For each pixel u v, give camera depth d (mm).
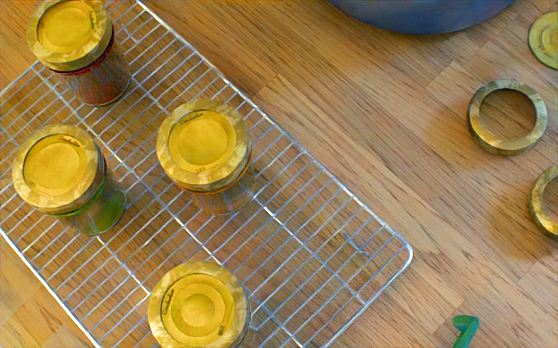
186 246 677
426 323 636
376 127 702
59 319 663
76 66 625
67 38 627
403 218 670
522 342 623
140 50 753
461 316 585
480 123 679
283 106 718
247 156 583
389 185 682
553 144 682
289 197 686
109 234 688
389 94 713
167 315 538
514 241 654
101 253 682
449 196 673
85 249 684
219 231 680
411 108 706
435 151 689
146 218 690
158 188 699
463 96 706
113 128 725
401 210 672
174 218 688
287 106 718
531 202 651
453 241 658
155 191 699
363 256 661
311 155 681
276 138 707
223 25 755
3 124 738
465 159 684
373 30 739
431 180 680
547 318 628
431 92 710
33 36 627
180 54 748
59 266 681
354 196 663
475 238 658
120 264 677
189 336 531
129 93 717
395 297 646
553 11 730
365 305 630
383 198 678
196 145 583
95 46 619
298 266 663
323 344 637
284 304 652
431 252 657
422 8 671
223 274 541
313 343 638
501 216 663
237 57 741
